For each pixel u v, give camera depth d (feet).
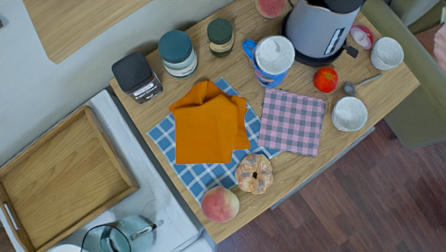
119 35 2.151
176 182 2.288
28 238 2.210
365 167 5.050
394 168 5.032
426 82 3.377
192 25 2.699
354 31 2.446
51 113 2.410
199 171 2.300
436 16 4.173
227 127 2.302
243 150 2.331
